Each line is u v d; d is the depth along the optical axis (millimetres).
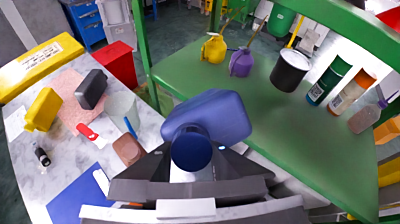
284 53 490
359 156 391
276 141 404
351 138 434
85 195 395
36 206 337
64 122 535
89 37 2099
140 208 68
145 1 3136
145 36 442
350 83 402
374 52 128
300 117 467
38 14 1437
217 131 166
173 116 180
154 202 54
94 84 565
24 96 588
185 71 540
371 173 355
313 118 471
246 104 474
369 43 127
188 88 490
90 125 550
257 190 57
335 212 570
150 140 548
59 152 462
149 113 619
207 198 54
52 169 421
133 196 55
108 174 450
